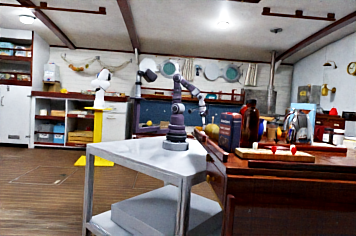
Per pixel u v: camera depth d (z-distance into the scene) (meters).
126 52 4.436
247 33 3.427
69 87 4.427
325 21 2.903
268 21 3.004
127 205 1.501
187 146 1.481
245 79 4.490
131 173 2.958
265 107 4.621
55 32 3.686
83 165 3.148
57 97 3.864
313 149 1.089
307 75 4.134
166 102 4.462
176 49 4.239
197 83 4.541
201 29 3.387
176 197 1.677
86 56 4.411
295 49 3.787
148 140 1.753
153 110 4.438
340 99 3.334
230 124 0.907
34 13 3.077
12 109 3.835
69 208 1.945
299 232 0.707
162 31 3.541
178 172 1.012
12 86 3.835
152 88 4.312
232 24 3.162
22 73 3.864
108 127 3.937
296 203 0.701
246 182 0.690
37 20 3.425
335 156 0.991
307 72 4.139
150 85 4.499
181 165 1.126
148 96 4.309
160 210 1.462
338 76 3.400
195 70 4.446
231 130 0.904
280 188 0.696
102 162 3.311
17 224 1.661
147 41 3.964
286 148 0.994
